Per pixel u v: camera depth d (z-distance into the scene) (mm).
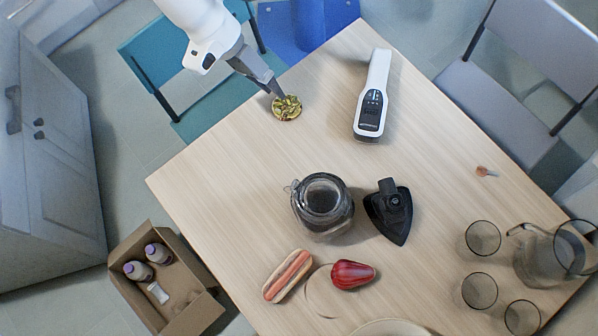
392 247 956
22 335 1670
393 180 945
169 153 1869
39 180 1399
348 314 920
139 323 1662
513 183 981
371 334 867
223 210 1005
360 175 1010
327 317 920
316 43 1904
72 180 1624
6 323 1688
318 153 1032
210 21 800
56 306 1699
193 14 772
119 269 1631
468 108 1353
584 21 1948
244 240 981
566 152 1761
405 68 1086
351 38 1122
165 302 1677
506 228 952
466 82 1380
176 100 1945
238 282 954
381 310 918
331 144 1037
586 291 888
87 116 1930
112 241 1768
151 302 1680
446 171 1000
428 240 956
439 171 1001
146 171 1851
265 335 917
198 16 779
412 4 2023
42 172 1423
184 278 1701
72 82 1861
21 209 1247
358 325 912
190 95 1947
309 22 1761
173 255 1731
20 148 1330
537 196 969
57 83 1711
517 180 983
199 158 1047
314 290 939
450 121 1036
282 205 1000
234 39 844
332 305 928
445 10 2003
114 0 2110
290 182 1015
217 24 808
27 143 1377
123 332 1654
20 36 1497
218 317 1653
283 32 2001
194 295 1638
